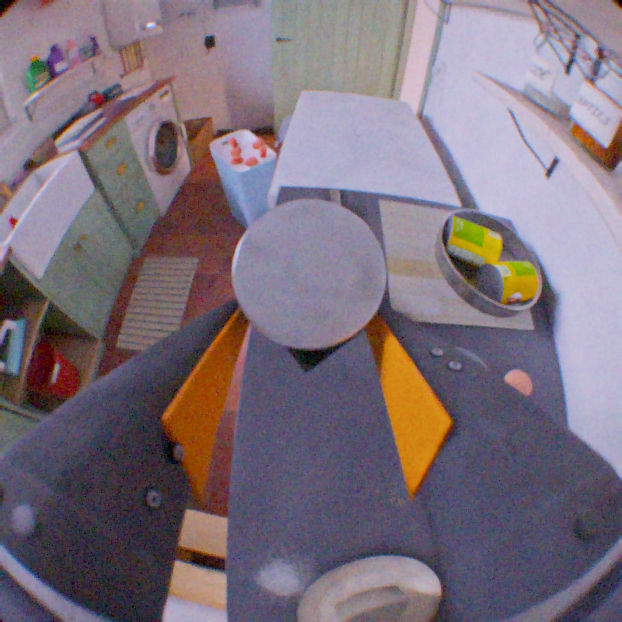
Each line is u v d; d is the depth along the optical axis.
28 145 0.733
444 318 0.435
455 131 0.825
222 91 1.953
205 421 0.051
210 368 0.056
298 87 1.797
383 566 0.258
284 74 1.684
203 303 1.476
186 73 1.711
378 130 0.850
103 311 1.273
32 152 0.791
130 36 0.918
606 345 0.284
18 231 0.595
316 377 0.389
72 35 0.493
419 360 0.057
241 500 0.307
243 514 0.298
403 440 0.054
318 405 0.371
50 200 0.741
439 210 0.559
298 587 0.250
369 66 1.566
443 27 0.650
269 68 1.770
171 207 1.844
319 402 0.373
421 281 0.466
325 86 1.777
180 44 1.406
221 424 1.194
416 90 1.855
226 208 1.824
